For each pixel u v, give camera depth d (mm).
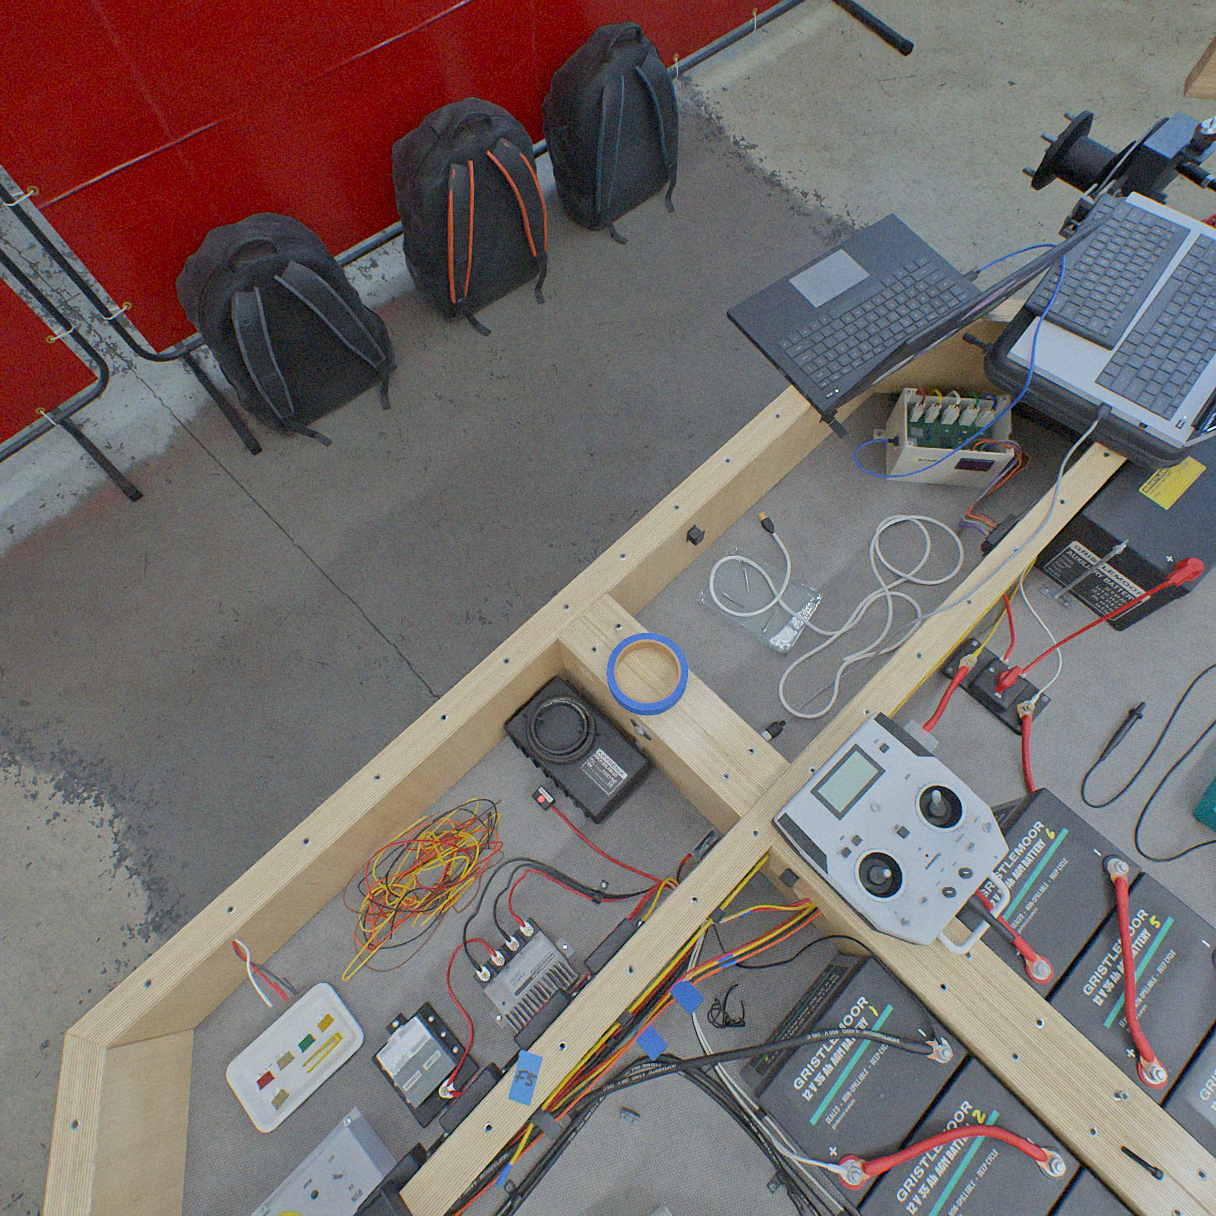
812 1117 846
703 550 1265
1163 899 920
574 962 1055
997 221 2274
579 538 1928
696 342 2139
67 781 1731
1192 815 1114
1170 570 1075
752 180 2349
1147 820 1112
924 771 912
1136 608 1154
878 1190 823
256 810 1702
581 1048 855
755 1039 1019
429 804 1118
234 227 1665
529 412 2064
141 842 1682
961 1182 825
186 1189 973
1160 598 1110
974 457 1233
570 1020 865
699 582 1253
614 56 1885
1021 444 1336
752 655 1207
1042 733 1158
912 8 2605
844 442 1343
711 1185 964
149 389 2105
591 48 1907
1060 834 947
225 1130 993
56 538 1947
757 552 1271
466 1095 853
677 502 1097
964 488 1307
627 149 2121
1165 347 1102
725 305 2183
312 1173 924
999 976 876
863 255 1240
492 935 1068
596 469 1999
